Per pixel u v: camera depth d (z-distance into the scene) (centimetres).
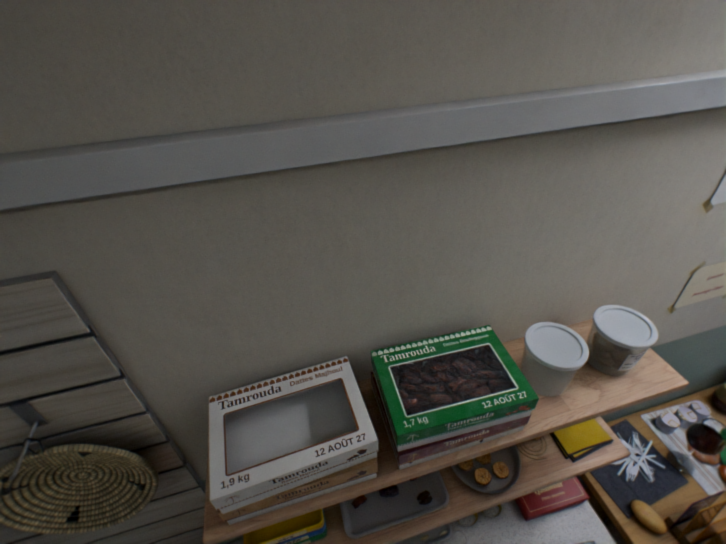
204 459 86.0
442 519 90.4
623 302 97.2
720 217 87.3
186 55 41.3
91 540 89.1
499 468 97.9
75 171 41.6
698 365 137.9
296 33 43.0
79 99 40.9
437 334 83.1
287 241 58.5
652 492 124.3
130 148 41.8
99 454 66.9
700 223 86.4
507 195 65.5
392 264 67.4
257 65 43.7
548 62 53.4
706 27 57.2
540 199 68.2
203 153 44.2
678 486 125.5
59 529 73.2
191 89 43.3
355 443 61.1
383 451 72.0
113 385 63.2
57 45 37.9
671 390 81.0
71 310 53.1
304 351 74.3
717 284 105.2
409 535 88.7
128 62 40.2
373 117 47.7
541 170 64.4
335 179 54.7
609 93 54.9
